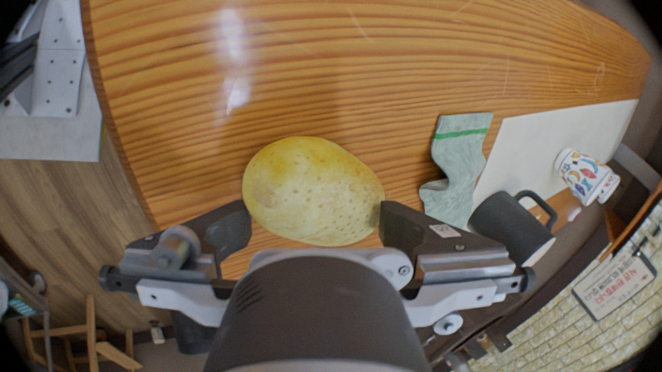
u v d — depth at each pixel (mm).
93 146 369
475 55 219
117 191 923
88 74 301
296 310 65
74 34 247
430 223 160
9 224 733
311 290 73
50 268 952
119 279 109
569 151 416
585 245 896
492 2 187
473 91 247
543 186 489
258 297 74
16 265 838
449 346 1203
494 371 1432
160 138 164
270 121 190
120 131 149
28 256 856
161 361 1407
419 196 314
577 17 233
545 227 351
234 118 178
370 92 206
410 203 320
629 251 720
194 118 166
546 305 1128
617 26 280
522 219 358
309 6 148
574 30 246
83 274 1065
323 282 77
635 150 650
